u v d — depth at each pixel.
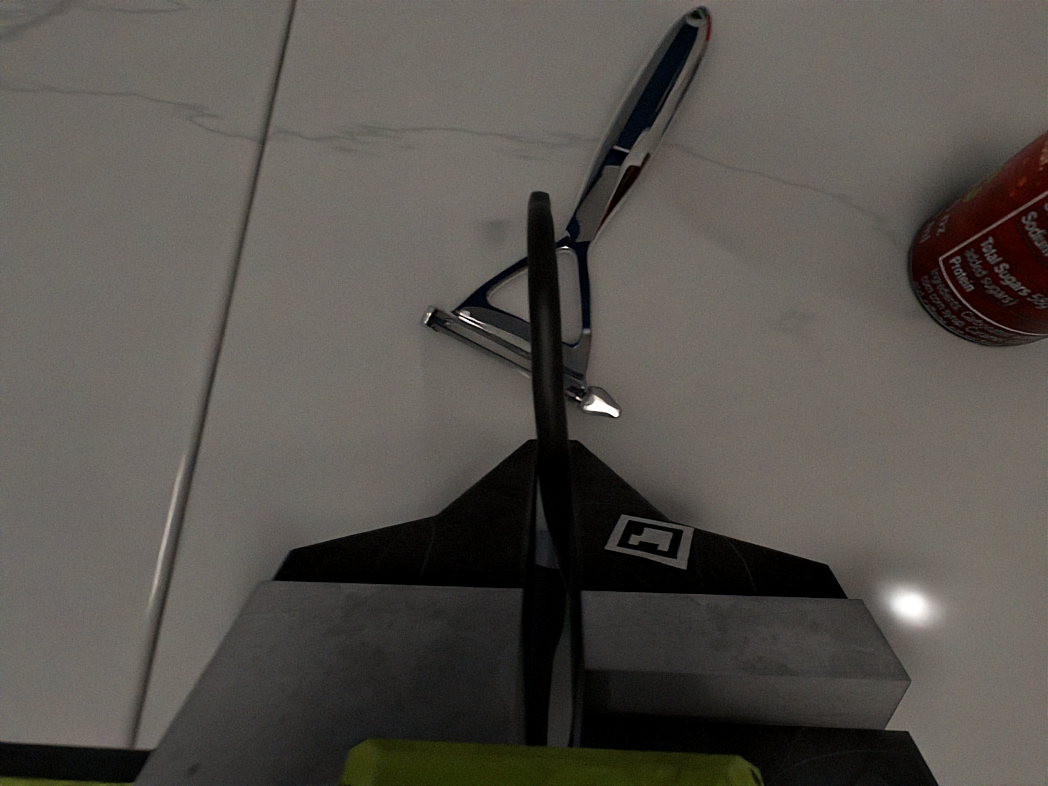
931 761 0.145
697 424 0.168
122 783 0.060
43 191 0.204
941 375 0.166
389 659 0.062
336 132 0.201
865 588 0.155
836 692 0.060
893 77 0.190
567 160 0.191
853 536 0.158
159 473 0.177
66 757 0.067
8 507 0.178
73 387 0.186
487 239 0.187
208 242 0.194
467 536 0.085
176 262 0.194
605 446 0.169
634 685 0.062
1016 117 0.183
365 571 0.077
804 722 0.064
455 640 0.064
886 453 0.163
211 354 0.186
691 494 0.164
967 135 0.183
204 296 0.190
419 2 0.211
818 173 0.184
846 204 0.181
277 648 0.063
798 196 0.182
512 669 0.061
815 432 0.165
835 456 0.164
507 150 0.194
